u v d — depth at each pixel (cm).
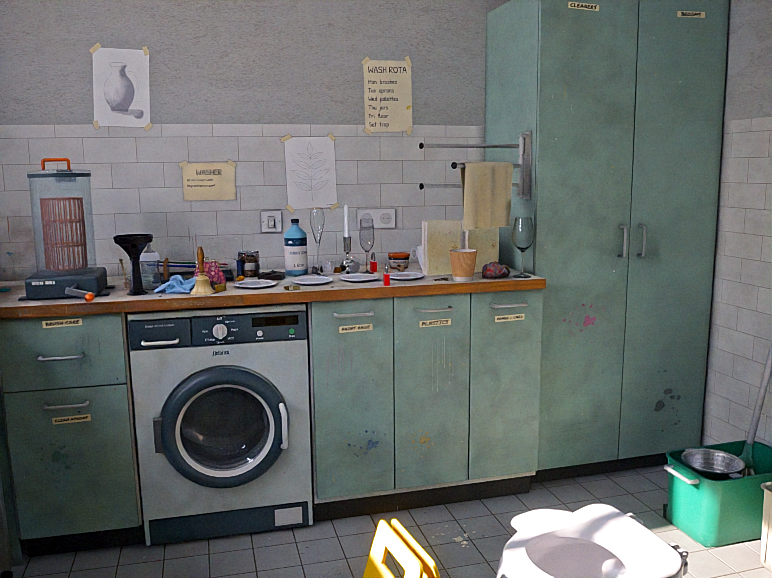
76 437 227.6
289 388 245.1
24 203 266.6
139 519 239.3
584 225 272.0
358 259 282.8
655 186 277.4
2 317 214.2
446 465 264.2
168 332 230.8
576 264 273.9
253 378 237.1
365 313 242.0
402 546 134.9
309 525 259.1
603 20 260.0
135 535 244.9
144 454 235.9
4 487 225.9
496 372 263.2
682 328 291.9
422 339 253.2
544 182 264.6
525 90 268.7
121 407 229.8
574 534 166.4
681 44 270.1
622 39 263.3
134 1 264.8
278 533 253.4
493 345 261.0
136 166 275.0
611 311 281.5
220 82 277.9
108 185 273.5
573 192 268.5
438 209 310.1
